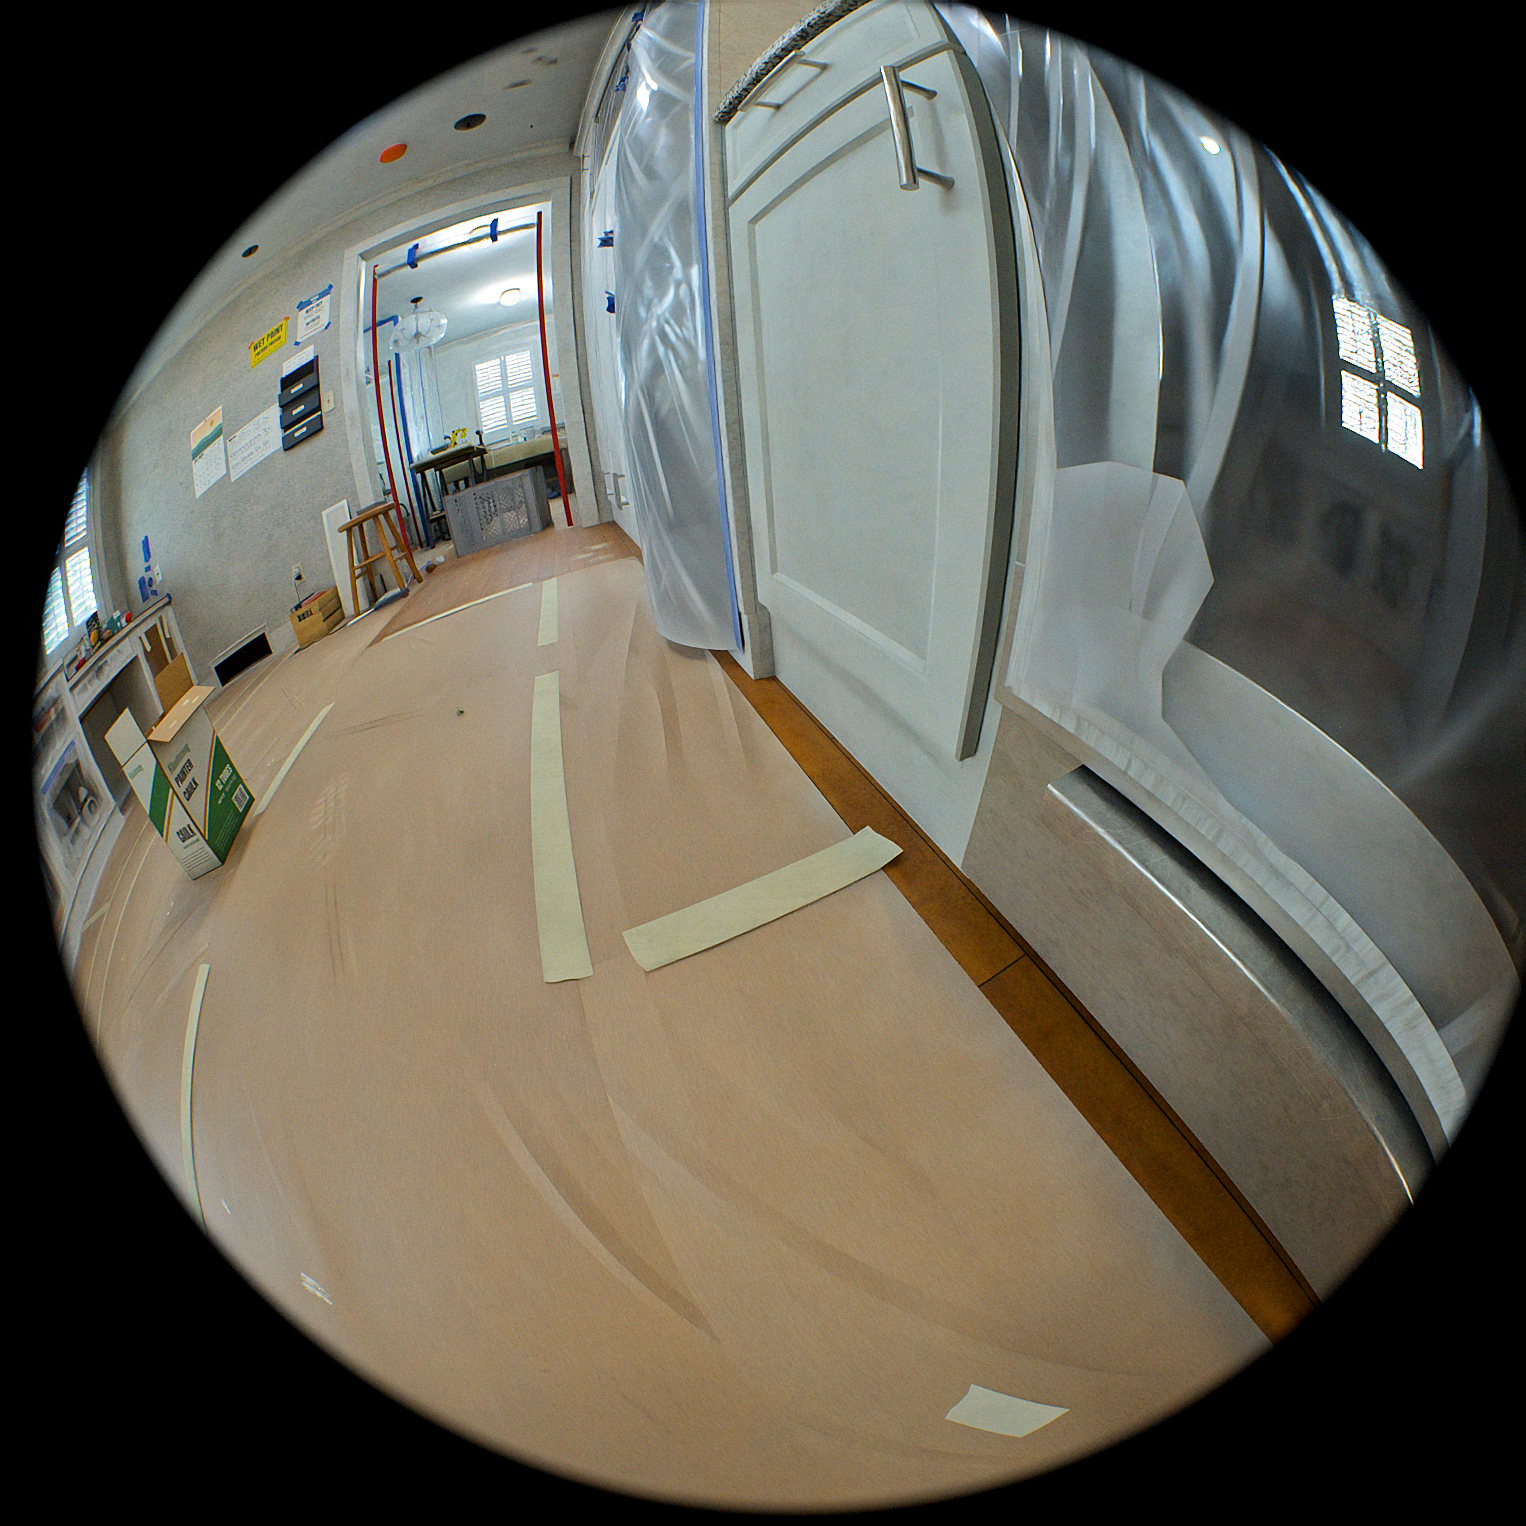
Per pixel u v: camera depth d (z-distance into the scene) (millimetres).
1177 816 171
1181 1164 174
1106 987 242
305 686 1001
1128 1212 160
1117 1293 105
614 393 1143
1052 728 234
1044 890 285
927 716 369
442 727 697
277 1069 197
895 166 137
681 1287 159
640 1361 100
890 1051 302
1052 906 280
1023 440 216
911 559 330
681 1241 188
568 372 1679
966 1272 158
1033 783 272
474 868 452
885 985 347
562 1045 305
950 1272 160
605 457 1768
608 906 417
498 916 403
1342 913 86
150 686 716
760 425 457
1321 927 98
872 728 514
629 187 308
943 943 375
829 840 474
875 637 410
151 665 714
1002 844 316
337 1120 190
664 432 561
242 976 264
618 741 627
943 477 261
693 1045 312
